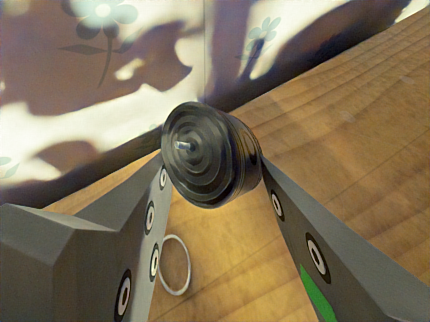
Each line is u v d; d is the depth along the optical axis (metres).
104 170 0.201
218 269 0.109
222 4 0.126
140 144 0.197
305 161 0.138
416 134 0.136
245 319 0.094
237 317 0.095
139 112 0.162
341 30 0.224
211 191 0.061
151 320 0.100
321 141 0.145
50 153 0.149
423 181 0.117
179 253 0.117
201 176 0.064
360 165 0.130
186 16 0.120
